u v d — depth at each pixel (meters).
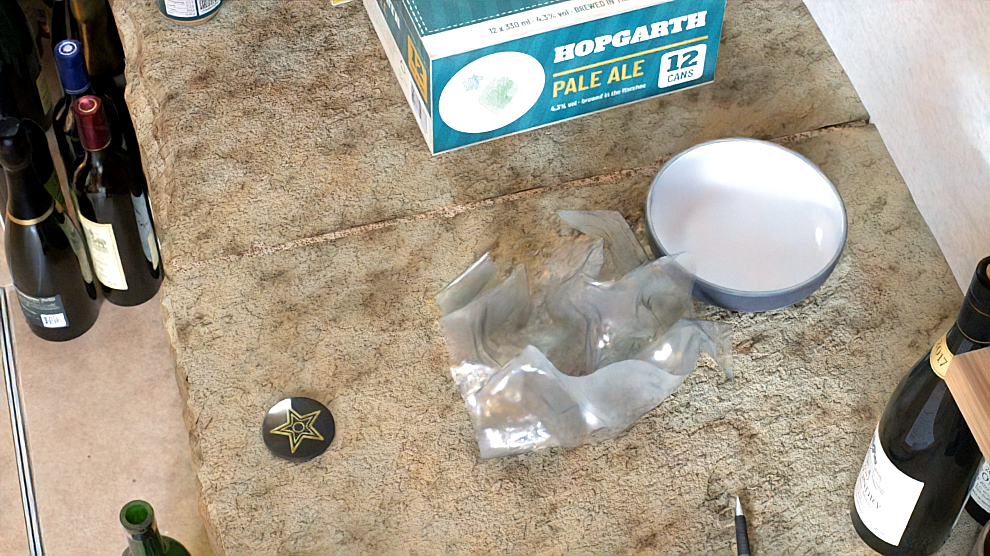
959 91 1.344
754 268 1.410
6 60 1.970
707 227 1.436
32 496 1.781
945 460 1.140
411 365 1.354
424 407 1.330
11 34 1.955
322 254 1.421
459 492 1.282
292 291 1.398
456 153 1.489
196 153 1.483
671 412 1.331
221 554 1.262
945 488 1.166
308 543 1.252
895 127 1.480
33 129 1.836
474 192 1.464
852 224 1.452
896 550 1.241
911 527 1.211
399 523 1.265
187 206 1.448
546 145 1.500
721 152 1.459
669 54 1.496
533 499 1.281
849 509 1.282
